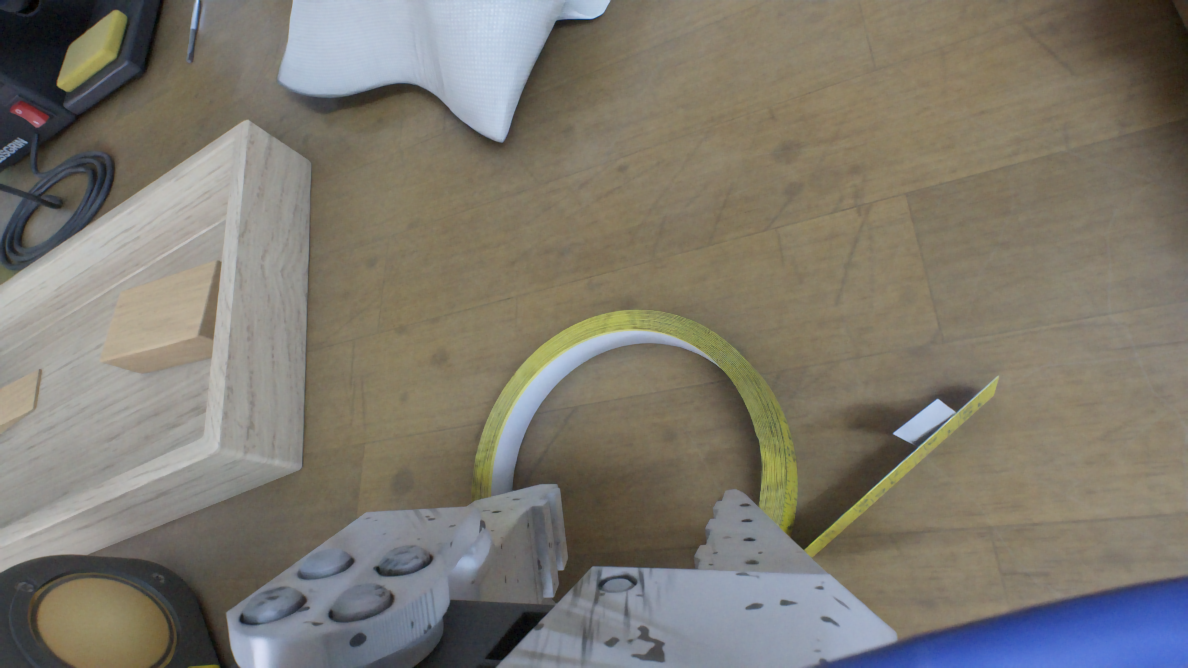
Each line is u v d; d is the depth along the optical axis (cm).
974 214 16.7
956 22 18.8
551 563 13.4
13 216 47.0
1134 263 14.7
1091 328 14.7
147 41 45.8
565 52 26.1
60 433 33.4
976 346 15.6
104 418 31.9
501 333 22.6
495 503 13.8
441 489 21.5
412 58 27.5
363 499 22.9
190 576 25.7
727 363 17.1
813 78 20.3
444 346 23.7
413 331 24.7
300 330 27.3
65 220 43.4
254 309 25.6
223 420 22.7
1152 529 13.1
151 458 29.0
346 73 29.5
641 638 6.3
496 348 22.5
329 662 6.4
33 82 45.5
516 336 22.3
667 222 21.0
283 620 6.7
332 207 29.8
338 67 29.4
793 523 16.1
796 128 20.0
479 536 9.6
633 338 19.5
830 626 6.1
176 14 46.8
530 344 21.9
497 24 22.2
